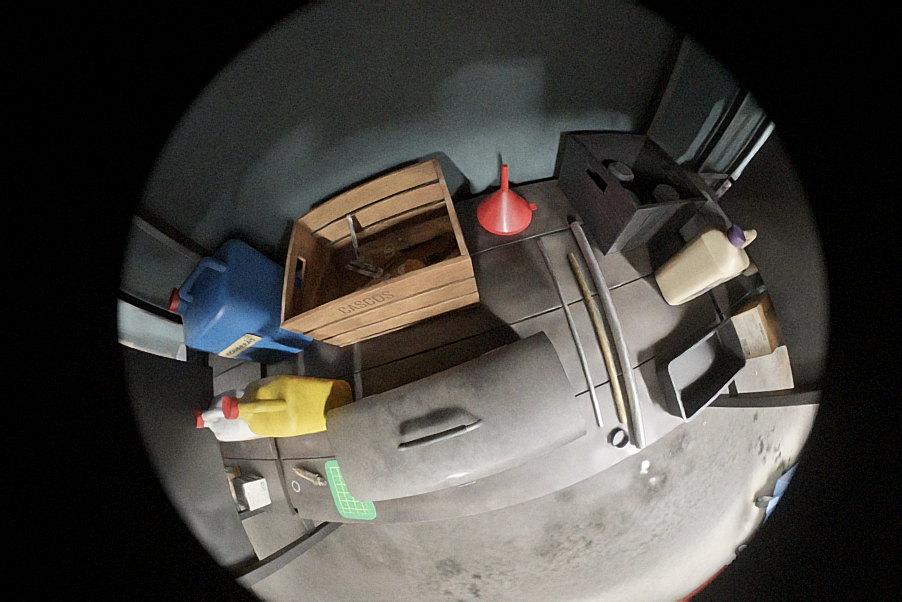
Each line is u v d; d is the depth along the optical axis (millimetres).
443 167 565
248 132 235
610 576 405
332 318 394
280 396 311
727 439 492
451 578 481
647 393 448
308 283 464
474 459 318
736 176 742
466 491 432
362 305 385
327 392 424
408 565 507
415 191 505
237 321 327
